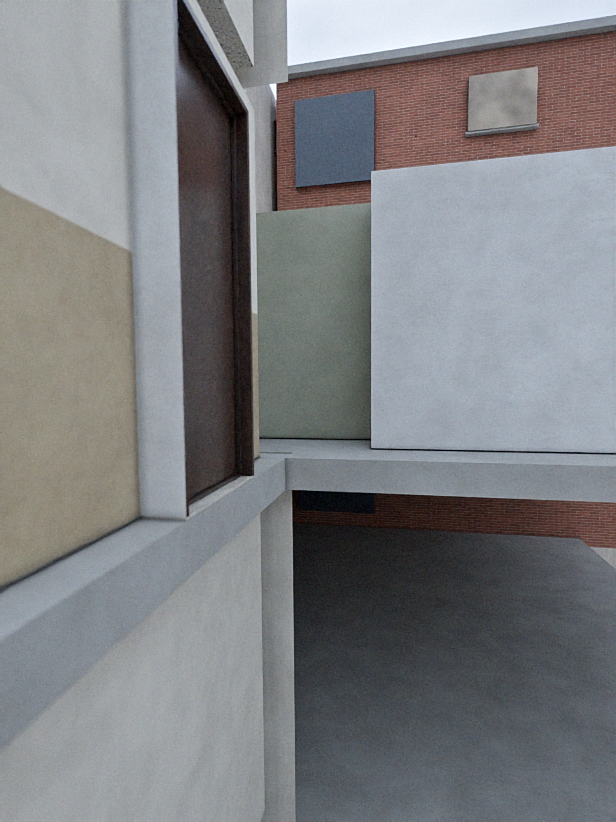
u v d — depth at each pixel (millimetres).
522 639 6478
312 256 4318
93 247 1518
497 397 3477
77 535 1448
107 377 1594
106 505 1591
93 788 1529
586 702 5187
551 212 3324
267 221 4385
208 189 2168
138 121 1701
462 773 4253
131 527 1688
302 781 4180
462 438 3548
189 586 2226
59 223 1366
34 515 1277
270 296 4425
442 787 4106
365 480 3189
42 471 1305
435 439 3590
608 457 3203
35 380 1279
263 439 4455
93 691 1527
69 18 1404
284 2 3297
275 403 4480
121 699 1682
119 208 1658
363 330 4263
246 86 3391
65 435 1394
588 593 7884
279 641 3609
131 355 1736
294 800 3666
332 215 4257
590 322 3317
